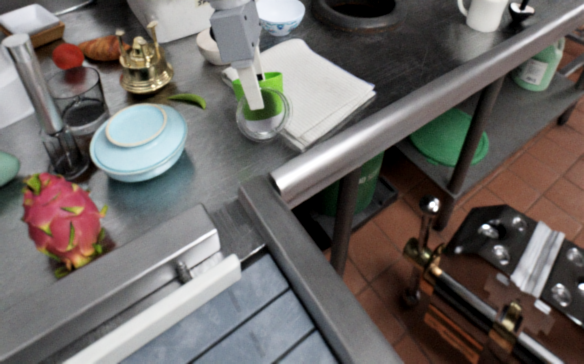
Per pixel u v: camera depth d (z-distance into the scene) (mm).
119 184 596
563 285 809
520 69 1797
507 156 1495
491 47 940
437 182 1376
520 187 1646
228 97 763
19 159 627
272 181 570
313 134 675
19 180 595
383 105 760
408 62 878
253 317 441
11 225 537
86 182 597
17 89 680
